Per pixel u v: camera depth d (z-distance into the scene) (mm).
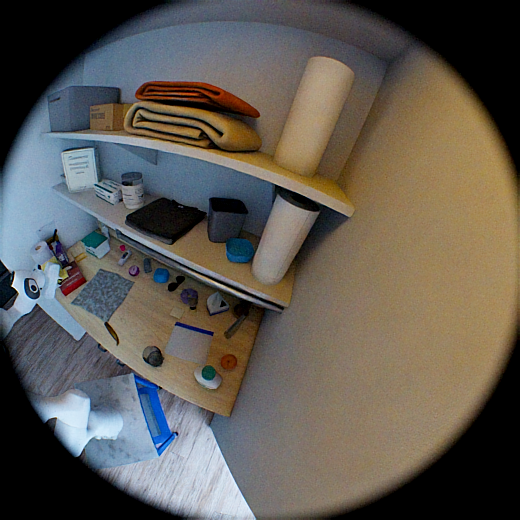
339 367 168
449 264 85
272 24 251
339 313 227
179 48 329
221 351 773
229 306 986
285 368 319
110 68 364
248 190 639
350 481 56
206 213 711
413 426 53
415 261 123
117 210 596
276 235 430
